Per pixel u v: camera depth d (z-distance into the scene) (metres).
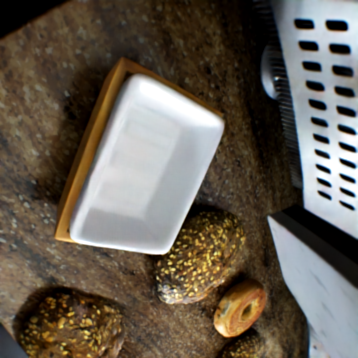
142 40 0.218
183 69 0.246
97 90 0.218
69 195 0.201
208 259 0.299
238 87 0.284
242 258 0.402
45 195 0.231
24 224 0.231
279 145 0.351
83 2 0.185
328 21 0.165
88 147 0.194
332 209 0.255
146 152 0.235
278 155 0.357
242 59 0.273
